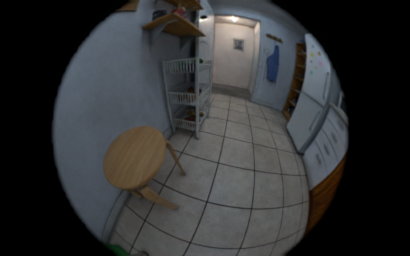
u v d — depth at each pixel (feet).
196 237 1.029
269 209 1.304
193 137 3.253
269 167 2.255
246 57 6.736
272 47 2.844
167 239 0.909
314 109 1.453
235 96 6.703
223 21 4.209
